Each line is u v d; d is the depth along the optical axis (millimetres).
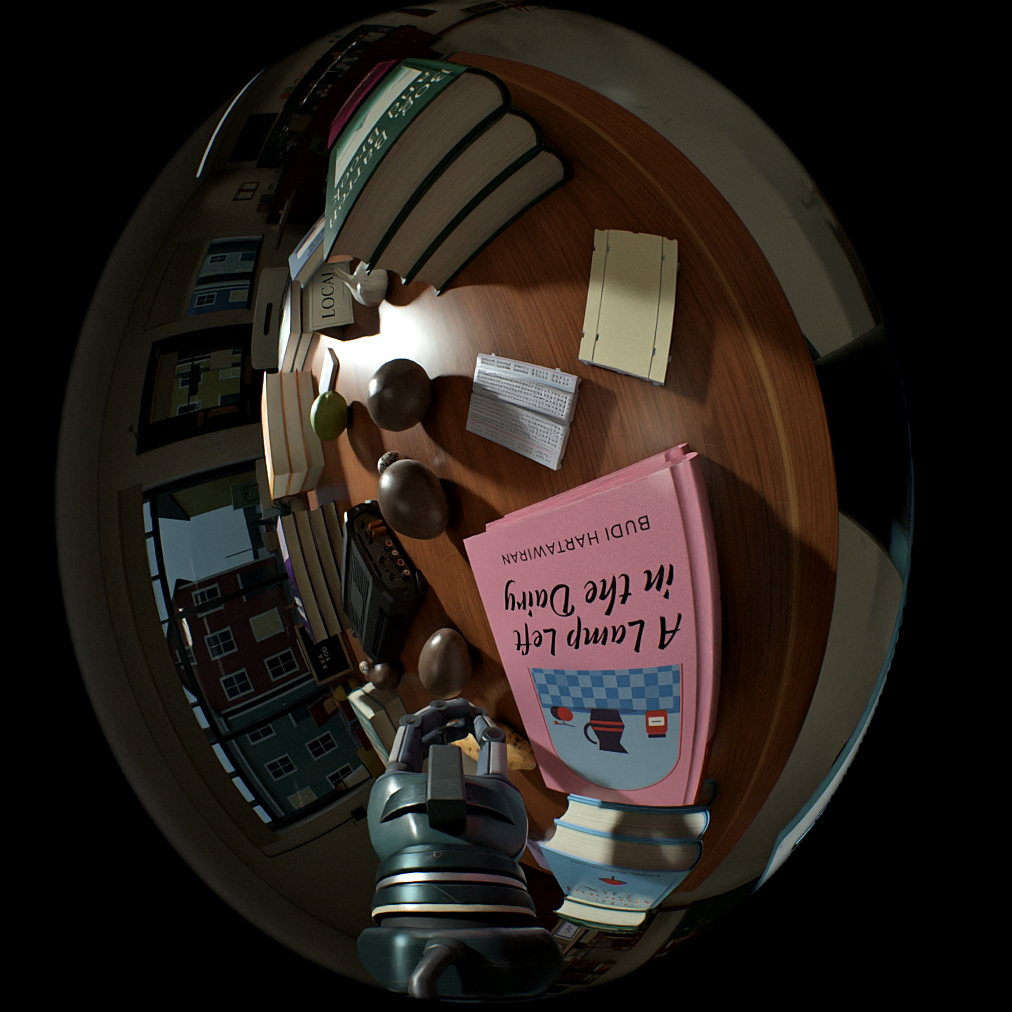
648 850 84
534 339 171
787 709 66
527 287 165
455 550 264
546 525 133
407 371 204
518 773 277
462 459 236
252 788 914
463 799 64
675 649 95
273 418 420
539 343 170
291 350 477
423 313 236
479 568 169
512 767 224
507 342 185
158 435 976
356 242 132
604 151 90
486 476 222
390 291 266
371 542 316
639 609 106
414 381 206
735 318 83
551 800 246
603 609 119
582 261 135
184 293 995
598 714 127
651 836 96
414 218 132
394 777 87
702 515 83
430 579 303
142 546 754
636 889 66
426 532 223
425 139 75
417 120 60
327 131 1037
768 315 66
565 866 121
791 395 69
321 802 1333
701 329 100
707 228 73
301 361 528
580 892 117
